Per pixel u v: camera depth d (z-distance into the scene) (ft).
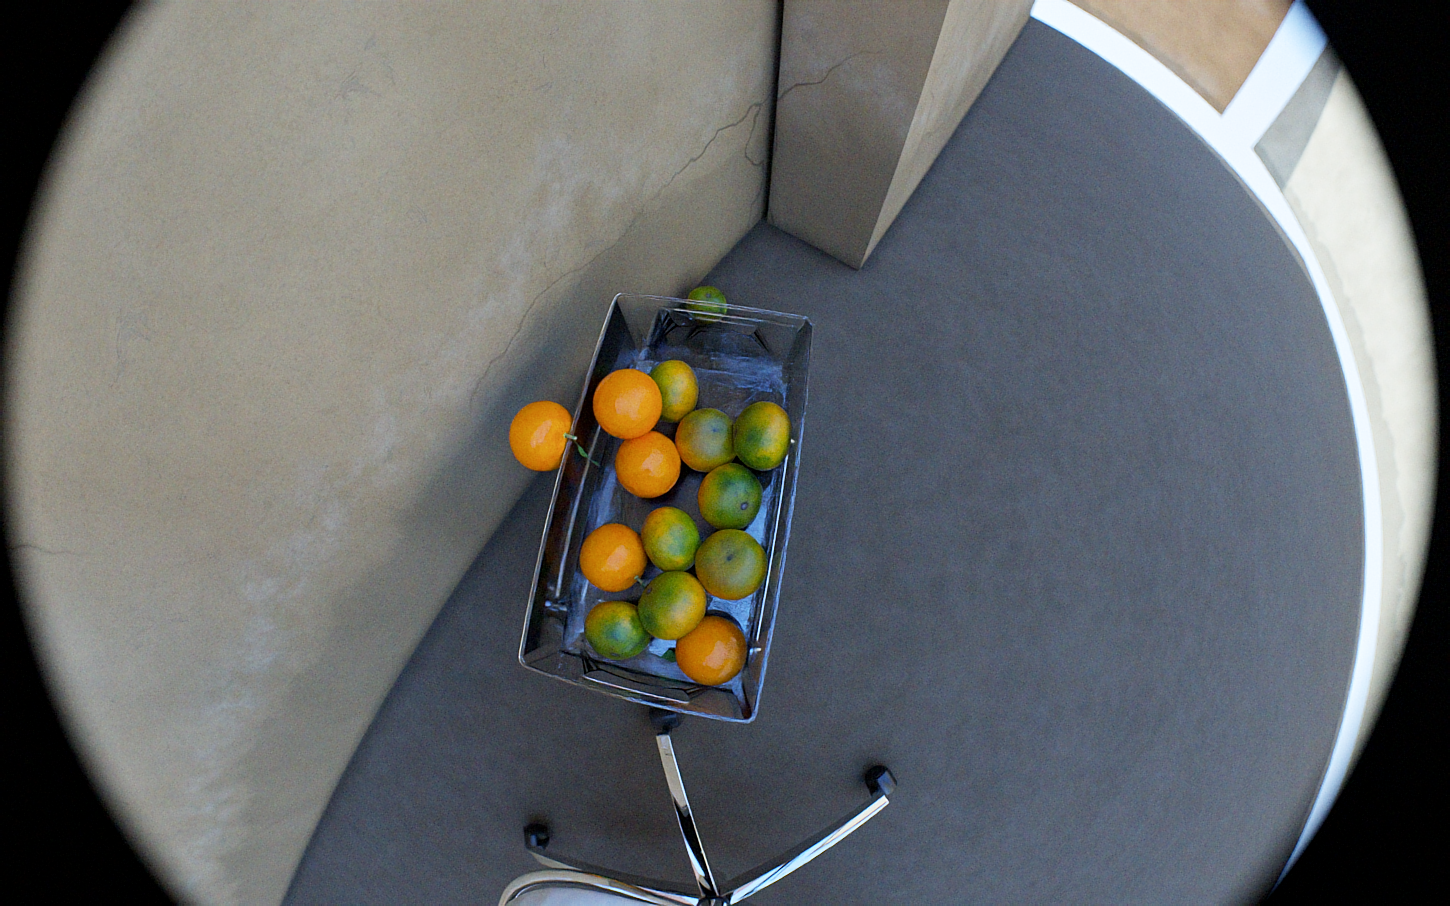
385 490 1.392
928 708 1.932
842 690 2.012
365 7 0.412
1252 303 3.028
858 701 1.983
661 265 2.353
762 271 2.936
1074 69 5.401
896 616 2.139
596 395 1.532
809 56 1.679
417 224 0.973
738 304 2.842
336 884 1.163
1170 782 1.310
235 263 0.516
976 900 1.313
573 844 1.668
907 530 2.303
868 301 2.834
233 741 0.726
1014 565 2.183
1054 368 2.635
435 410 1.467
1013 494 2.336
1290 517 1.893
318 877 1.137
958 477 2.394
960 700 1.928
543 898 0.530
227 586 0.739
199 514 0.604
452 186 0.999
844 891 1.498
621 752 1.914
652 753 1.914
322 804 1.464
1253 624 1.627
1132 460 2.353
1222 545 1.995
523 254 1.440
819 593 2.208
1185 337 2.751
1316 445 2.117
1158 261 3.124
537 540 2.343
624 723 1.978
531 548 2.327
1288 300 3.195
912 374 2.636
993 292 2.869
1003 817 1.575
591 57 1.062
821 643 2.112
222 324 0.546
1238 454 2.266
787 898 1.506
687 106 1.625
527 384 1.930
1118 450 2.389
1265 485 2.099
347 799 1.589
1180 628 1.833
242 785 0.729
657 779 1.854
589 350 2.242
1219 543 2.007
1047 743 1.733
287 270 0.668
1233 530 2.018
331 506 1.147
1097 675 1.847
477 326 1.445
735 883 1.334
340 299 0.869
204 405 0.561
